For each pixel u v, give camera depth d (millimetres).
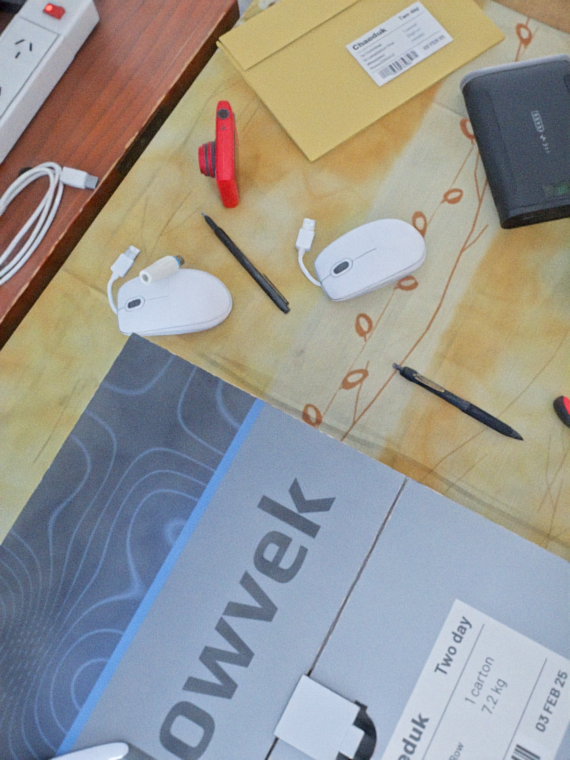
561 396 584
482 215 641
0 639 431
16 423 600
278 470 453
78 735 417
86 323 621
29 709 421
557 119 627
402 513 445
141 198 648
